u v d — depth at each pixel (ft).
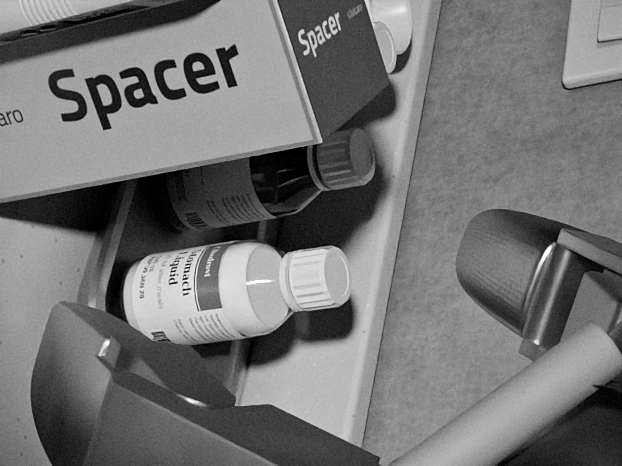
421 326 2.646
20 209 2.213
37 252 2.233
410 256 2.753
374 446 2.540
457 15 3.080
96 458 0.719
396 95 2.916
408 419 2.541
